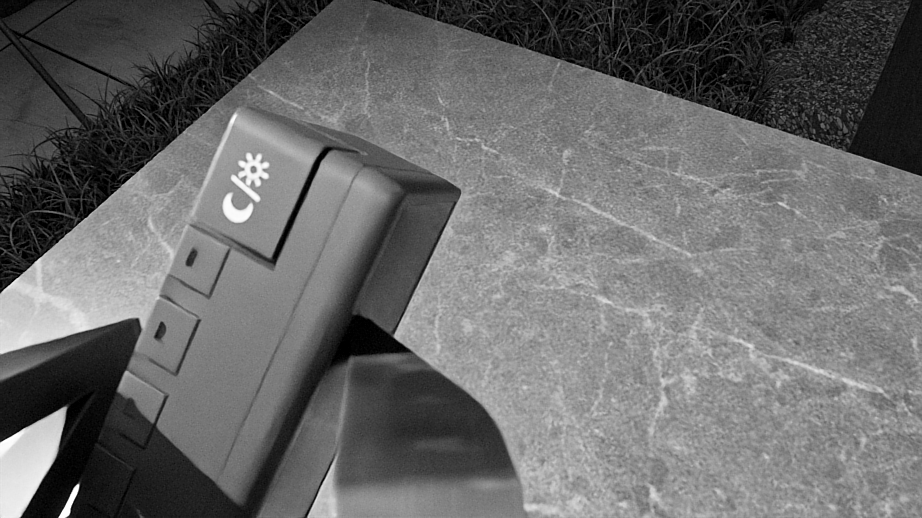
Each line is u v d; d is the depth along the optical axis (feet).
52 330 1.541
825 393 1.326
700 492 1.234
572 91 1.884
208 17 7.094
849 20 6.351
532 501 1.247
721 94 5.594
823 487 1.224
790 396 1.328
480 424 0.276
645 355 1.402
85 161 5.711
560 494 1.250
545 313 1.477
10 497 0.366
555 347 1.427
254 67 6.227
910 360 1.353
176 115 6.143
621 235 1.585
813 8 6.228
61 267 1.646
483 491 0.230
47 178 5.743
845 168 1.655
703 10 6.223
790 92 5.846
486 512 0.226
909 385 1.323
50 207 5.304
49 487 0.381
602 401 1.350
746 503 1.217
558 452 1.296
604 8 6.181
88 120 6.147
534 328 1.457
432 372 0.342
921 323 1.399
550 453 1.296
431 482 0.233
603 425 1.321
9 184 5.417
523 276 1.537
